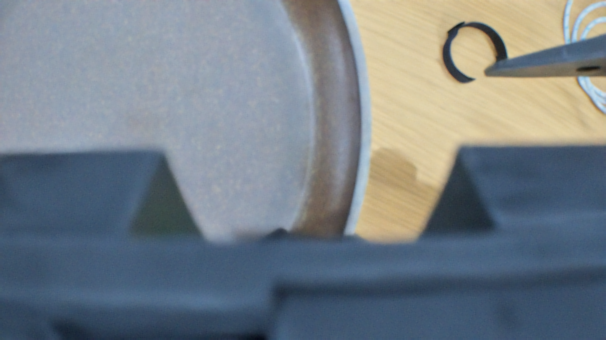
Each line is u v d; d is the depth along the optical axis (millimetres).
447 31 413
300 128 151
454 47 420
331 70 139
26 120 172
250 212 156
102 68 163
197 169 159
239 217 157
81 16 163
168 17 157
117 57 162
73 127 168
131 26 160
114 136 164
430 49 418
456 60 420
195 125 158
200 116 157
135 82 161
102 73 163
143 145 162
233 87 154
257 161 154
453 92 421
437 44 418
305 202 151
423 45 418
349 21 122
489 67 146
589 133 433
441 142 422
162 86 159
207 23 154
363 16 413
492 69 145
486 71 150
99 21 162
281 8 149
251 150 154
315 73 146
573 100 430
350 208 126
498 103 425
